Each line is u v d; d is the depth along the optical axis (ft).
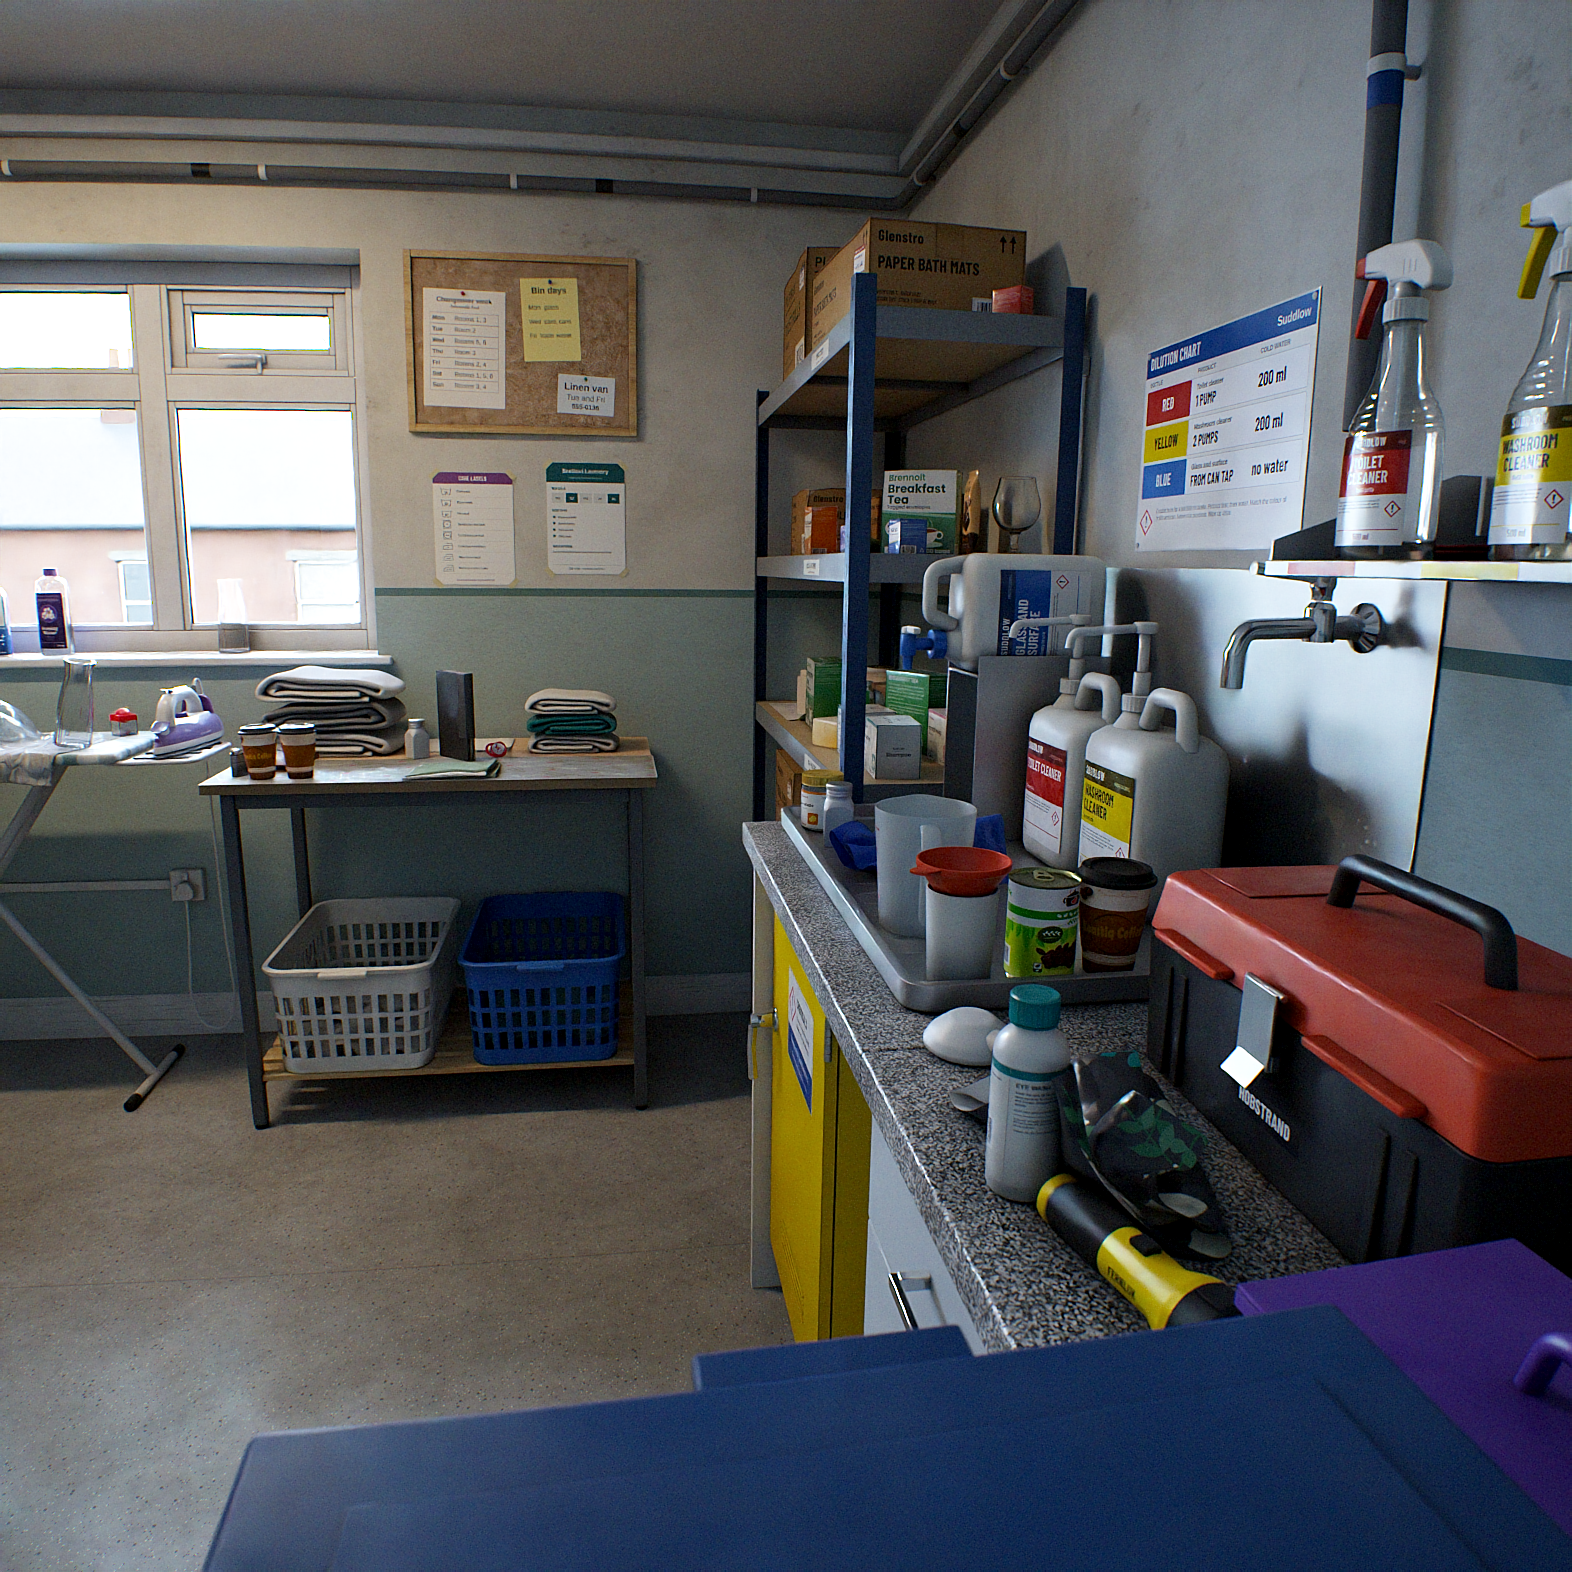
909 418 9.283
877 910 4.385
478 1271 6.594
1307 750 4.090
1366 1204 2.059
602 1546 0.837
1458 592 3.322
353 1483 0.898
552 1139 8.179
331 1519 0.861
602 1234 7.007
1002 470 7.294
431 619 9.480
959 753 5.921
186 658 9.146
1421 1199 1.918
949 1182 2.458
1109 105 5.553
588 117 8.849
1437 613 3.400
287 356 9.375
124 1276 6.399
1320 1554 0.827
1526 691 3.068
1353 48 3.670
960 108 7.864
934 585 5.423
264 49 7.650
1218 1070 2.658
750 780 10.234
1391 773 3.631
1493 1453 1.227
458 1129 8.291
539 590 9.577
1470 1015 1.973
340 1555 0.818
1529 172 2.963
